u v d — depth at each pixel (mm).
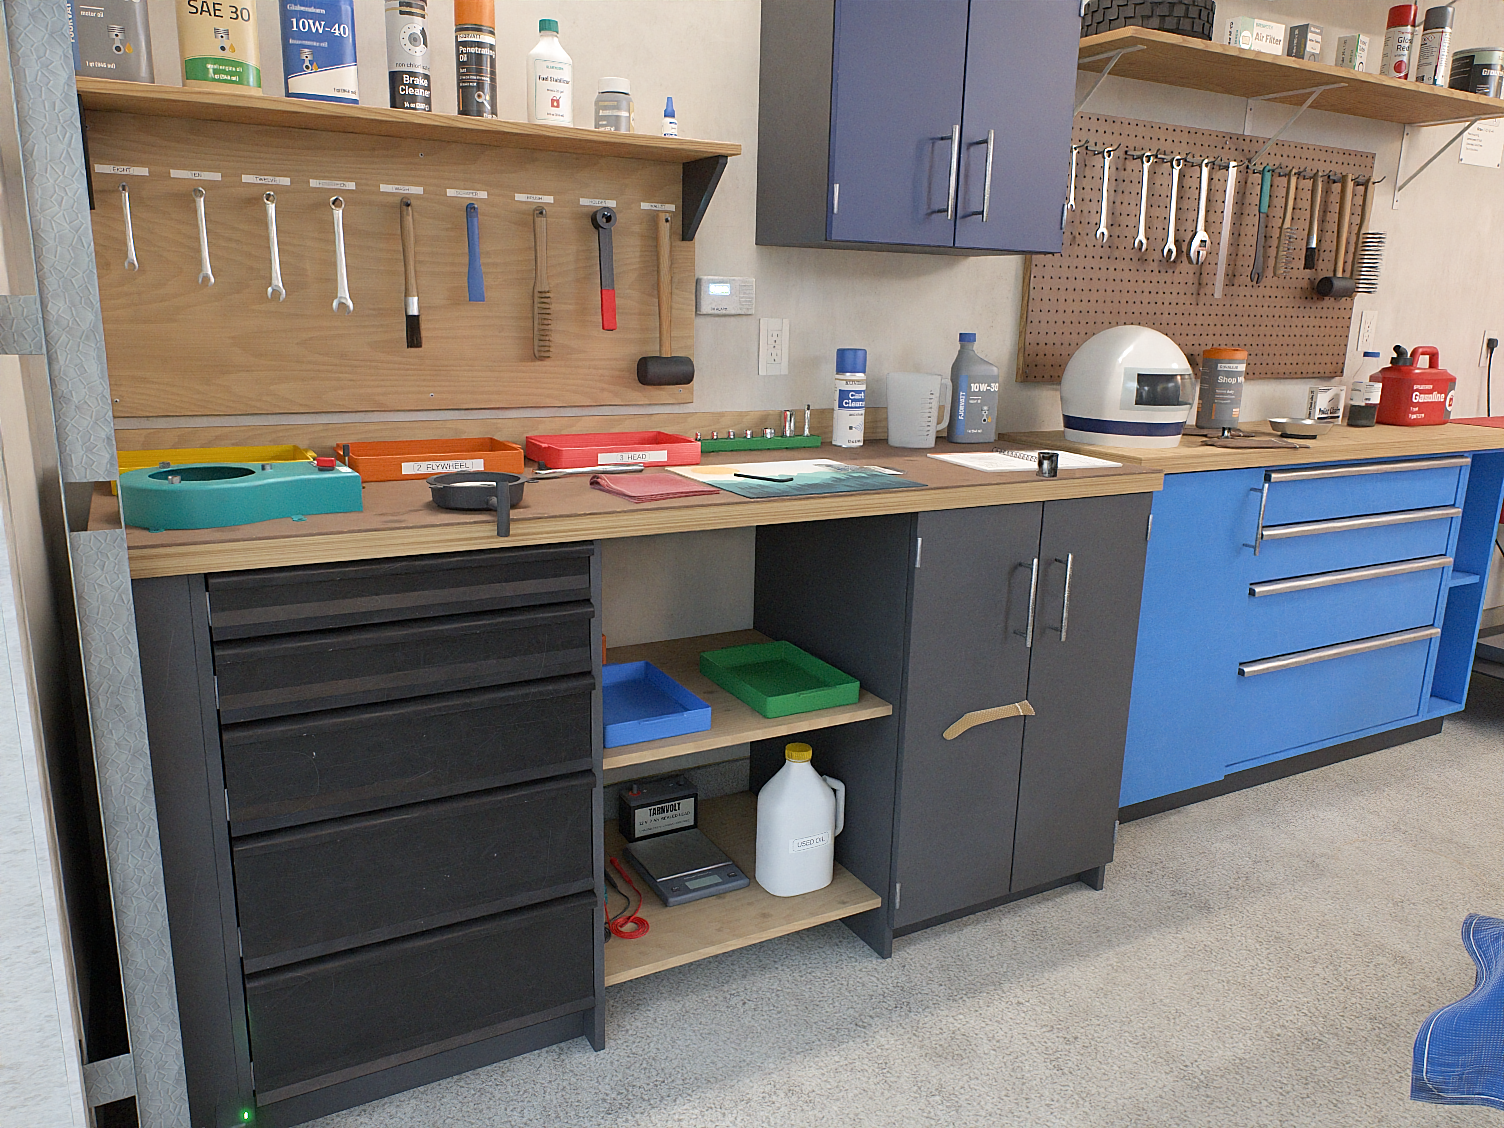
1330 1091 1749
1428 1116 1700
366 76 1814
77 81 1468
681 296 2148
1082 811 2221
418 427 1958
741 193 2181
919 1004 1939
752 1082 1735
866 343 2400
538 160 1960
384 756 1514
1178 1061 1809
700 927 1942
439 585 1500
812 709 1921
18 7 1082
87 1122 1267
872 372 2424
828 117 1951
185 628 1359
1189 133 2693
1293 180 2843
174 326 1742
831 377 2375
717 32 2087
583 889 1701
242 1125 1399
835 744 2147
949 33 2008
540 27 1819
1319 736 2880
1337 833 2618
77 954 1481
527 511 1538
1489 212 3404
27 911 1183
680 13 2045
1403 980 2046
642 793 2244
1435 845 2571
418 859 1571
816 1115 1668
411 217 1841
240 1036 1503
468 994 1656
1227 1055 1827
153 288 1717
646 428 2172
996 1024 1890
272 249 1755
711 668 2054
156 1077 1371
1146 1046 1844
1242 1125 1671
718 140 2134
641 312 2115
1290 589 2643
